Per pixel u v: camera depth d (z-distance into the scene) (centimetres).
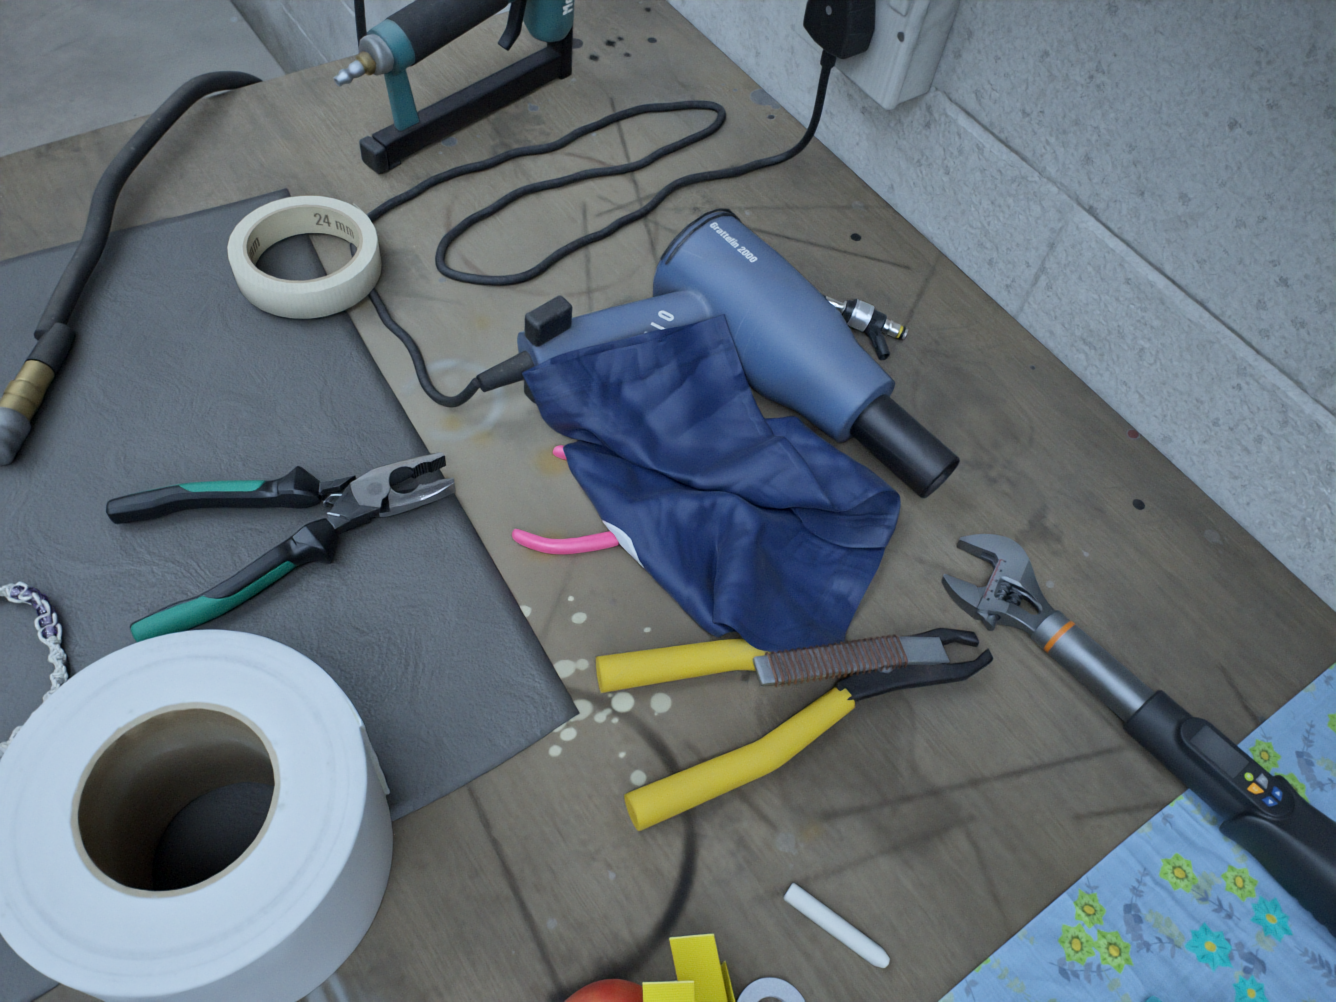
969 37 73.5
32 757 44.0
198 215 77.3
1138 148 66.3
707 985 49.6
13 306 70.9
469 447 68.3
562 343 66.1
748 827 56.2
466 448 68.1
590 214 81.7
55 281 72.5
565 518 65.9
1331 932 54.2
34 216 75.9
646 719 59.0
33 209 76.2
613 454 68.3
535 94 89.3
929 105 79.2
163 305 72.2
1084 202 71.5
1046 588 66.5
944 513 69.0
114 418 66.6
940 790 58.4
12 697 56.1
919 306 79.6
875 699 61.1
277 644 48.0
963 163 78.9
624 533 63.2
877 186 87.9
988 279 82.0
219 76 83.9
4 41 225.4
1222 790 56.7
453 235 78.1
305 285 70.5
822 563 65.6
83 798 43.6
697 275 69.3
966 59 74.5
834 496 65.5
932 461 65.2
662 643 61.8
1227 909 56.1
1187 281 67.6
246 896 41.9
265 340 71.3
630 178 84.5
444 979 50.7
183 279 73.7
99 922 40.8
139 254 74.6
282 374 69.9
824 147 89.2
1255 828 55.2
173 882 51.8
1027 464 72.0
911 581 65.8
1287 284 62.1
